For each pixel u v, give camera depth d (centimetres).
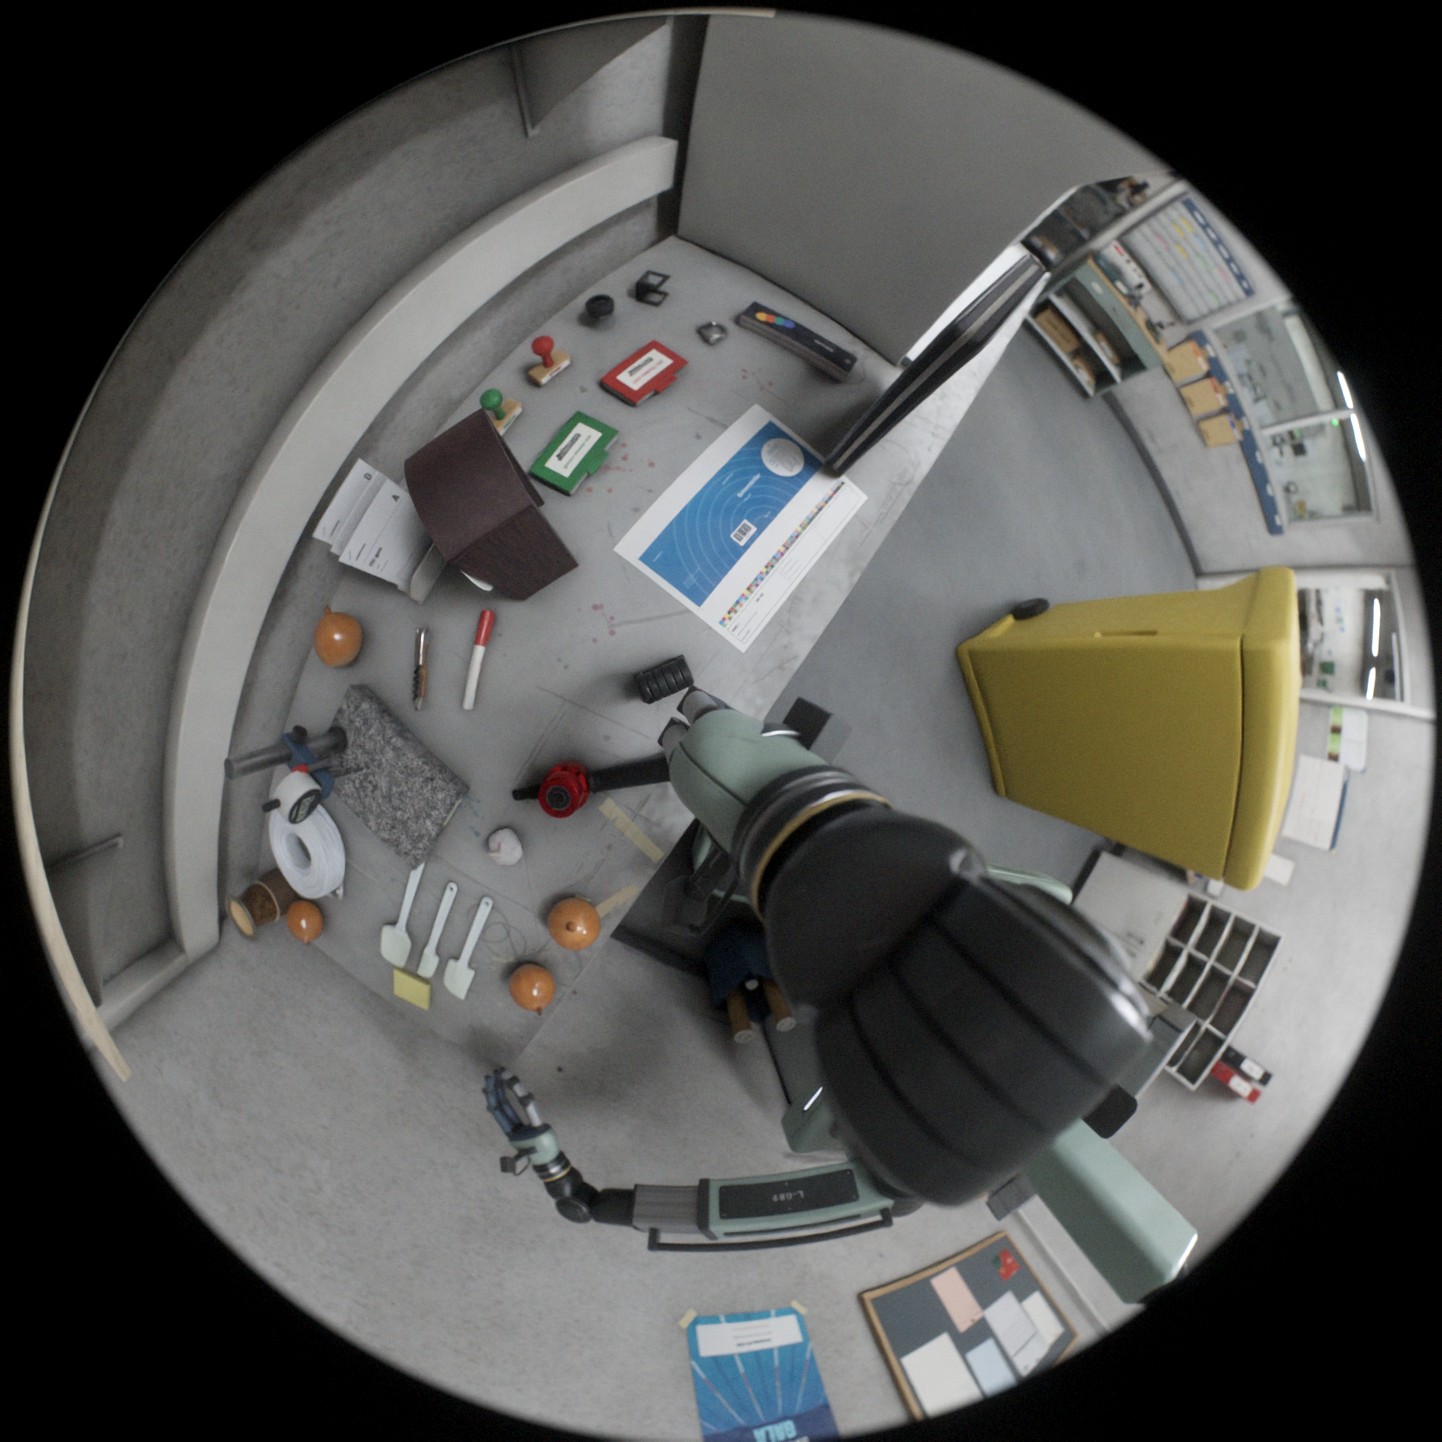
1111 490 165.0
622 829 53.7
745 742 15.5
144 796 16.4
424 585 42.8
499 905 52.3
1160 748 74.7
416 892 49.7
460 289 23.7
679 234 38.6
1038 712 122.9
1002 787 163.9
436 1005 52.6
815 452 50.4
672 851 147.5
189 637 19.4
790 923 9.3
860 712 152.0
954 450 143.4
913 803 162.4
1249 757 44.7
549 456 43.3
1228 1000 73.0
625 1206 31.0
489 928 52.5
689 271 41.7
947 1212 60.0
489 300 31.4
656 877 148.0
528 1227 30.7
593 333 42.0
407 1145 32.4
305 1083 27.5
